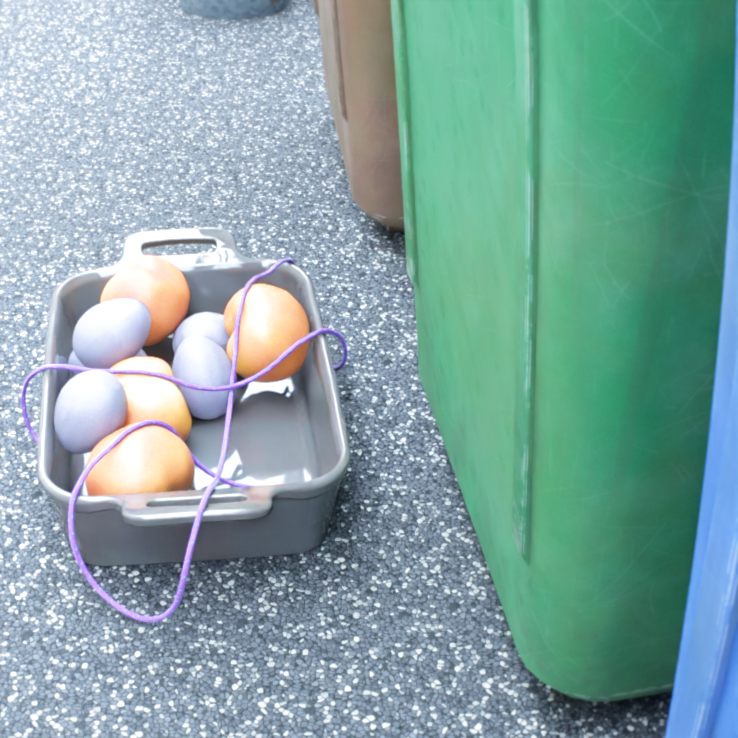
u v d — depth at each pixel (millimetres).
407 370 1272
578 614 816
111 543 1030
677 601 811
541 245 680
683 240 623
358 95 1339
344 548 1069
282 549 1054
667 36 549
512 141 702
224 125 1740
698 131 582
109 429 1050
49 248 1477
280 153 1666
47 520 1102
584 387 698
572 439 727
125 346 1125
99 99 1825
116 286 1191
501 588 935
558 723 912
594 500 747
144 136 1717
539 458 767
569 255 653
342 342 1191
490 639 983
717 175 599
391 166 1379
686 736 446
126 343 1124
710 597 408
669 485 738
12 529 1093
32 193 1591
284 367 1162
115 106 1802
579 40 572
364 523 1094
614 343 669
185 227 1510
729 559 385
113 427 1052
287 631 995
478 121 775
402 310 1359
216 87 1849
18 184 1612
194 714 929
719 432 401
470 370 932
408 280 1408
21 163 1661
